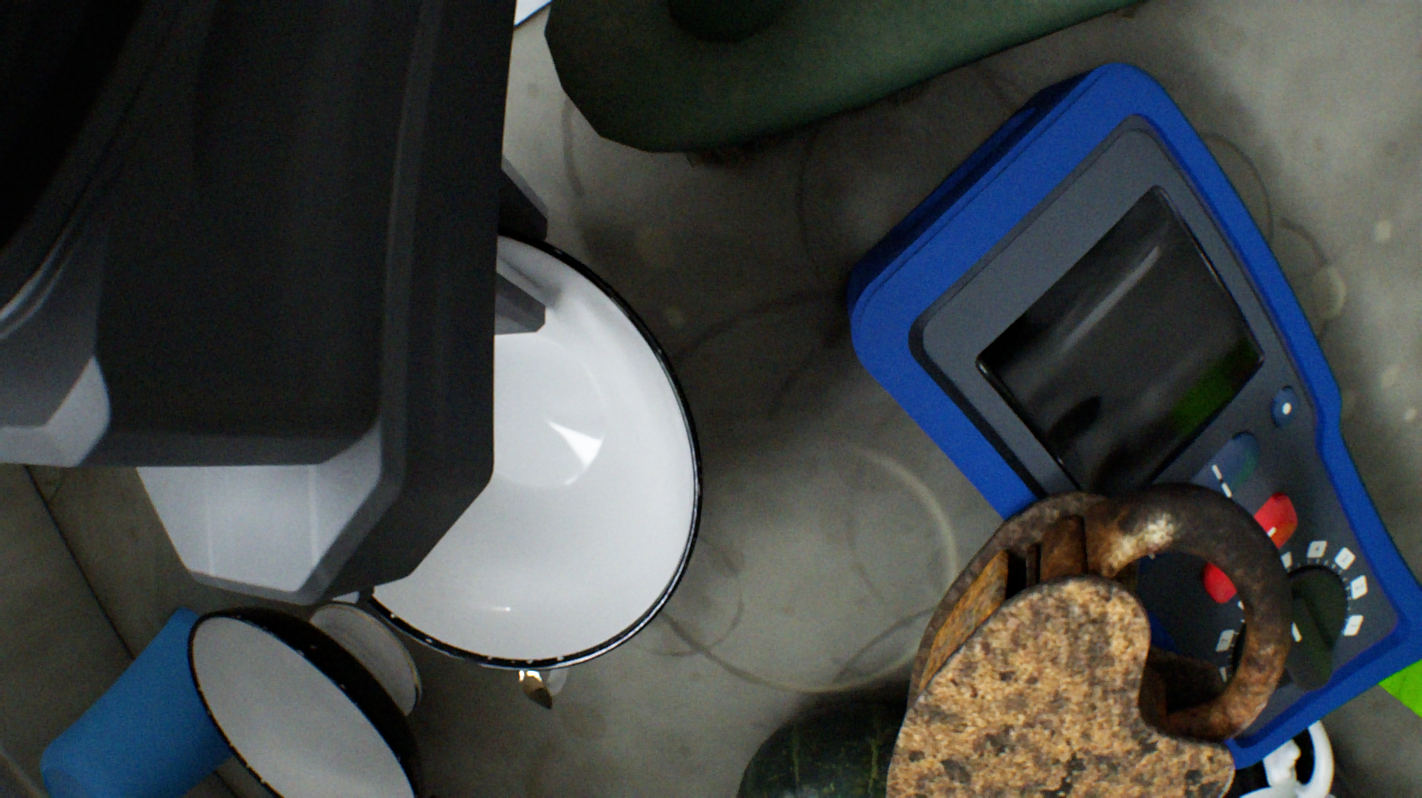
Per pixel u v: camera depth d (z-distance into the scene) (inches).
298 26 2.16
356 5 2.52
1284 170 5.59
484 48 3.59
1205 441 5.00
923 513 7.46
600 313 6.02
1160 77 5.70
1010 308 5.05
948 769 5.26
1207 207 4.52
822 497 7.61
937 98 6.28
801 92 4.84
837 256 6.89
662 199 7.02
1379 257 5.55
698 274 7.18
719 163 6.83
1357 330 5.83
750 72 4.83
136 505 9.97
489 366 3.76
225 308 1.99
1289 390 4.66
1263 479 4.99
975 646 4.60
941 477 7.32
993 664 4.60
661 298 7.31
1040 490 5.42
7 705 8.85
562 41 5.03
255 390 2.15
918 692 5.90
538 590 6.91
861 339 5.20
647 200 7.05
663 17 4.81
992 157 5.12
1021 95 6.11
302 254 2.39
